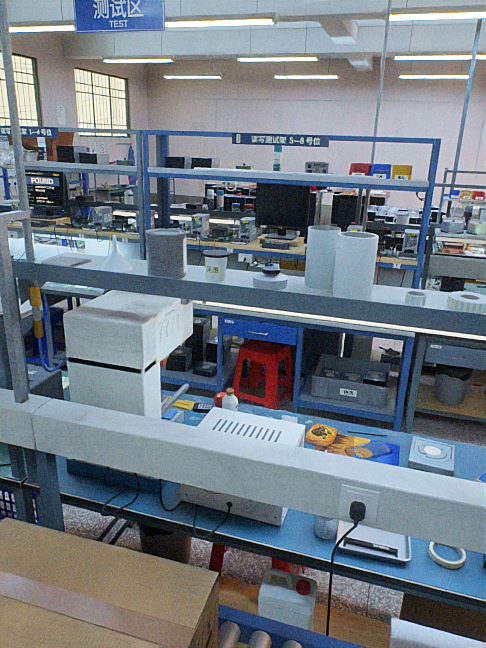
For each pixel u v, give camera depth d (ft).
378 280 11.764
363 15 17.645
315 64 34.925
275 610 5.539
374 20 23.324
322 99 35.495
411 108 34.046
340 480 3.844
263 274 4.311
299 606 5.425
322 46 25.362
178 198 40.967
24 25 19.541
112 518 8.497
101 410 4.655
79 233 12.581
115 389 5.027
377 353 13.949
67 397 7.172
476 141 33.533
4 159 12.511
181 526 4.924
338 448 6.176
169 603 3.275
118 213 14.435
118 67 34.940
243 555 7.830
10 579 3.408
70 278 4.406
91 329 4.882
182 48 27.388
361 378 11.951
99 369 5.007
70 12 20.314
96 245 13.704
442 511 3.672
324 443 6.182
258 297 3.941
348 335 12.659
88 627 3.100
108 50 28.612
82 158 12.146
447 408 11.159
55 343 13.420
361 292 4.008
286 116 36.557
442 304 4.015
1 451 5.918
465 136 33.629
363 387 10.968
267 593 5.542
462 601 4.251
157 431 4.354
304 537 4.783
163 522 4.978
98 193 34.630
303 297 3.833
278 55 24.899
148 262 4.487
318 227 4.393
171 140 39.636
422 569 4.467
